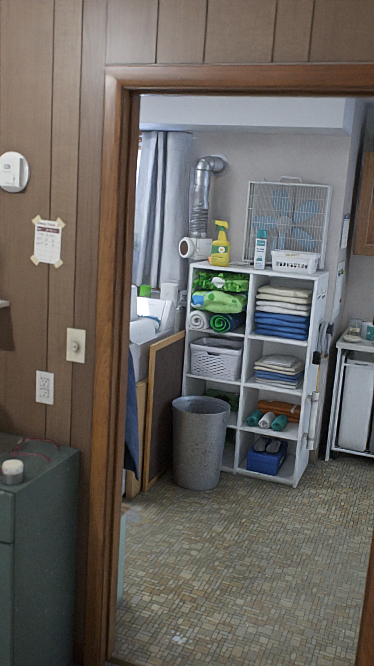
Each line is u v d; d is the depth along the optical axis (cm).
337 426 477.4
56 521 214.6
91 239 208.1
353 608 283.7
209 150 427.7
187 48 186.1
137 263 455.8
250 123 373.8
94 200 205.3
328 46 172.3
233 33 180.7
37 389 225.7
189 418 376.4
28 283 219.7
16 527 192.2
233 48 181.4
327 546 334.0
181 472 388.6
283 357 411.5
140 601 278.7
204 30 183.5
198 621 268.1
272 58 178.3
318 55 173.6
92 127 201.2
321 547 332.6
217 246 393.6
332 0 170.0
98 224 206.2
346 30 170.1
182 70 186.5
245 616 273.3
